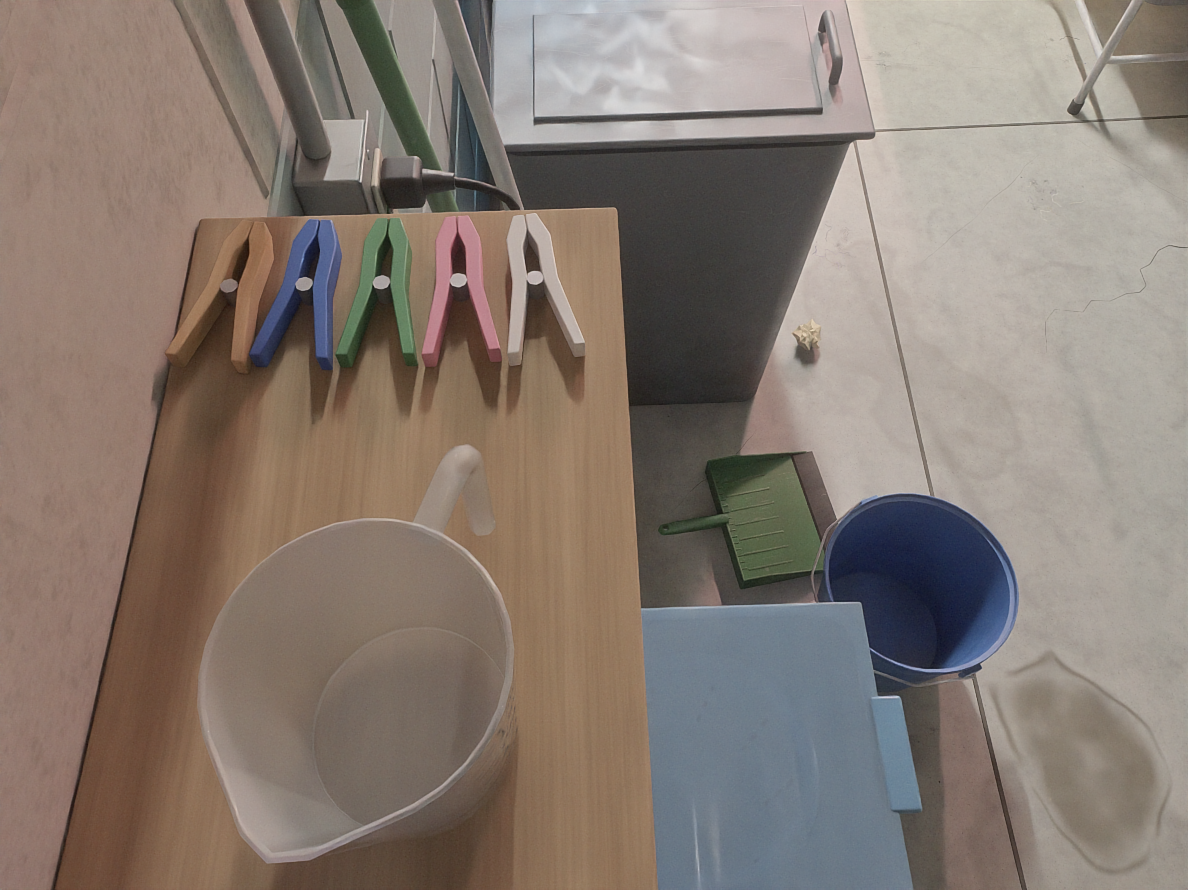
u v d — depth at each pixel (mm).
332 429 375
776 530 1747
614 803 309
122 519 351
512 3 1339
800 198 1332
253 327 395
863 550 1632
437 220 425
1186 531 1743
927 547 1584
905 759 834
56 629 307
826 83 1258
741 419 1862
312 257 413
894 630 1657
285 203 559
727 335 1650
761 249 1433
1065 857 1492
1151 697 1605
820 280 2019
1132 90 2266
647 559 1727
